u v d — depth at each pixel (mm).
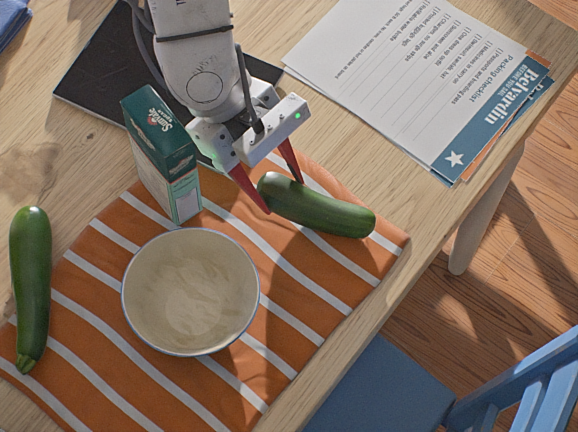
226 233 1380
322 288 1350
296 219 1356
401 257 1372
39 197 1398
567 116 2343
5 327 1321
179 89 1168
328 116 1456
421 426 1592
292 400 1293
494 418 1436
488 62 1494
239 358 1311
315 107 1462
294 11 1526
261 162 1422
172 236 1310
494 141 1443
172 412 1282
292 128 1219
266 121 1210
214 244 1317
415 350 2117
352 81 1478
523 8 1535
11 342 1314
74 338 1318
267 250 1371
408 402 1607
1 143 1431
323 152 1433
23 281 1301
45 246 1323
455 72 1487
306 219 1351
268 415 1285
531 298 2167
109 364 1305
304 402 1292
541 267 2195
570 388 1152
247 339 1321
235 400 1288
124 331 1323
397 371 1627
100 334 1321
